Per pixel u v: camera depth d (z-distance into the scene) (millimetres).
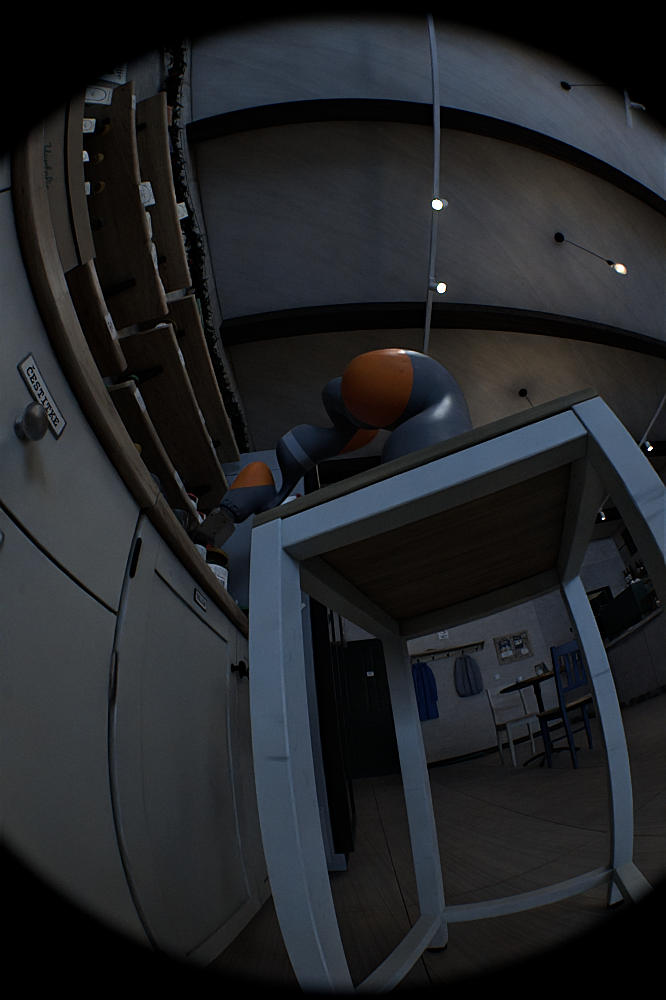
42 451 230
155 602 440
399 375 611
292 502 364
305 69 815
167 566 487
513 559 506
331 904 144
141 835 203
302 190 1626
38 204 118
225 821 423
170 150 651
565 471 354
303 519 347
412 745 495
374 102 1023
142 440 814
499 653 4791
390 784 2945
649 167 980
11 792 80
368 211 1793
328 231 1891
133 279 732
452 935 234
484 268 2148
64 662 219
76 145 120
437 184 1498
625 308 2293
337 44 619
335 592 431
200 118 1009
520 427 298
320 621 1294
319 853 180
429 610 622
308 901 133
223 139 1202
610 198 1440
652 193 1131
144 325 1102
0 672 134
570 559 462
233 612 725
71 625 245
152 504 429
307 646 1233
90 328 547
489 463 290
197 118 1002
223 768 509
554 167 1361
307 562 387
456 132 1267
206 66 607
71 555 266
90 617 279
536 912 220
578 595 510
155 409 1112
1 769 85
